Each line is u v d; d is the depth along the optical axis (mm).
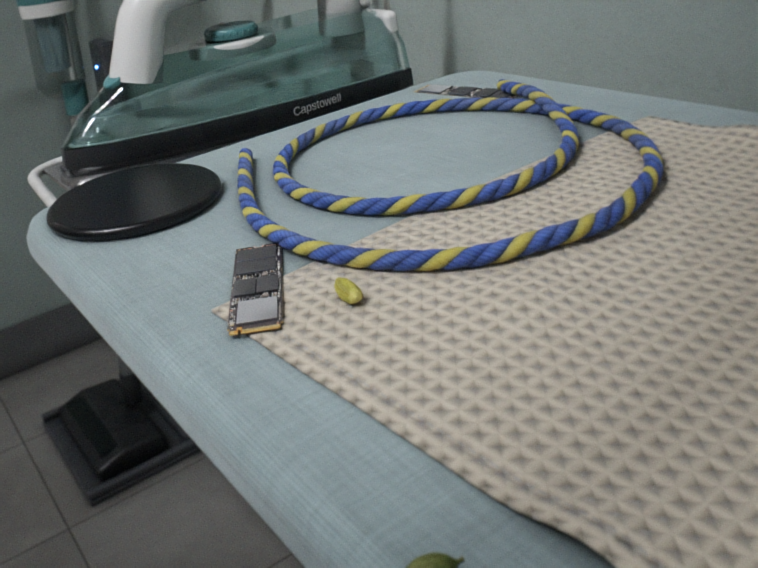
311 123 589
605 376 265
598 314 299
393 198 411
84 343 2055
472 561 205
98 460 1553
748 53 560
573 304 307
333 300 338
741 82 568
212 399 289
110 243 432
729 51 571
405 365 287
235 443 267
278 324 322
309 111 633
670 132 465
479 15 770
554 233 347
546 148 473
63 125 2010
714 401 246
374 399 271
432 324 309
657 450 230
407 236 385
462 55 800
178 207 448
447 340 298
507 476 229
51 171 644
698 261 325
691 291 305
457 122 543
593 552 202
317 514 231
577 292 315
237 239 413
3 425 1779
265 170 507
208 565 1327
